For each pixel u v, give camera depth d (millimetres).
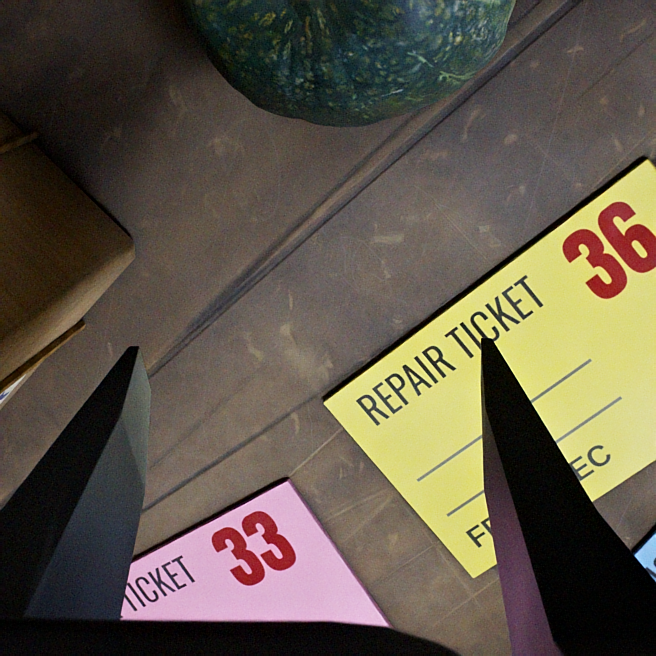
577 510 160
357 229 319
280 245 325
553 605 148
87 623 60
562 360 314
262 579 354
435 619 348
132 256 330
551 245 306
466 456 328
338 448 338
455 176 309
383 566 346
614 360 311
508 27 295
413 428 329
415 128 307
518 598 169
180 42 314
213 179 324
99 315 343
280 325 332
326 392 334
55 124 329
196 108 319
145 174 328
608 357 311
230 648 58
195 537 355
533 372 317
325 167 316
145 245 334
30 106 329
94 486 174
